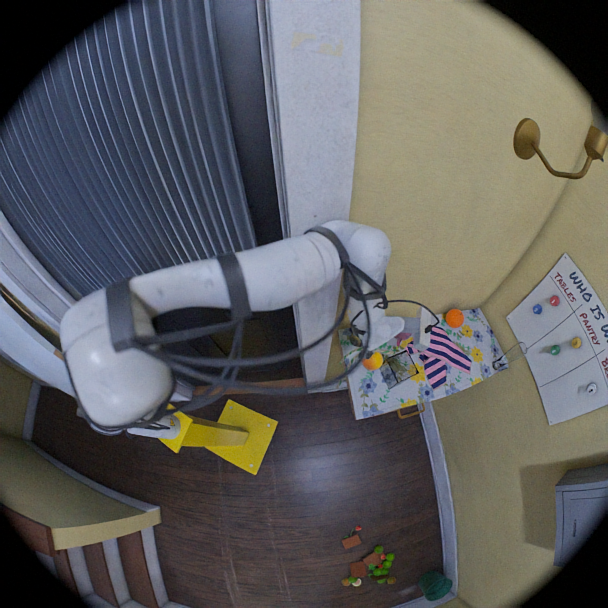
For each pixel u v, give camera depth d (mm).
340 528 838
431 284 536
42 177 138
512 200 282
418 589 425
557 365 316
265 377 1348
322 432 1227
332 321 602
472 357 588
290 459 1130
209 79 160
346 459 1113
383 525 817
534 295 413
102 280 434
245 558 697
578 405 208
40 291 318
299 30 81
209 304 176
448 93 139
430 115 178
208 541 748
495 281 556
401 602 376
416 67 117
